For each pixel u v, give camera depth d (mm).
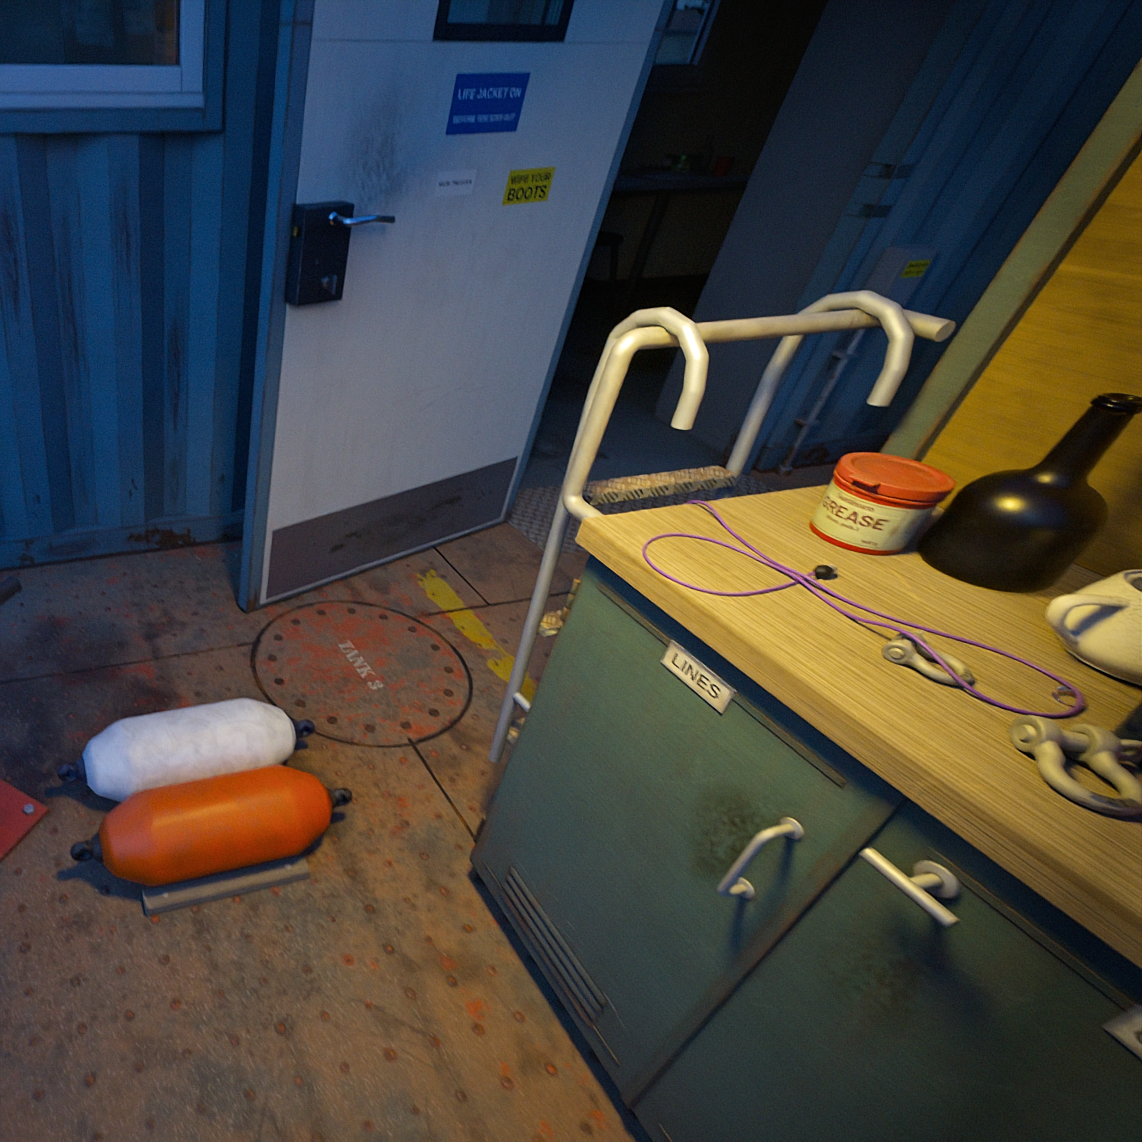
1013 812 606
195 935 1345
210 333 2031
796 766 771
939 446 1001
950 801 631
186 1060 1178
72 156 1737
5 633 2036
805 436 2757
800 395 2702
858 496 893
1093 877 561
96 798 1591
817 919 774
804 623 801
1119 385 848
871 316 985
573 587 1038
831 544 931
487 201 1754
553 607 2153
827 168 2493
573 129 1771
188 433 2215
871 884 720
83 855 1388
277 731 1554
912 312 977
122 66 1631
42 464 2119
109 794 1503
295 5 1314
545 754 1149
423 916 1378
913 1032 707
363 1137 1097
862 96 2383
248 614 2115
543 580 1190
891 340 952
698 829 896
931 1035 693
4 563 2268
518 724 1376
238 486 2336
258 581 2052
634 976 1031
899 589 854
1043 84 2243
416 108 1534
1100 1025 586
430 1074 1165
